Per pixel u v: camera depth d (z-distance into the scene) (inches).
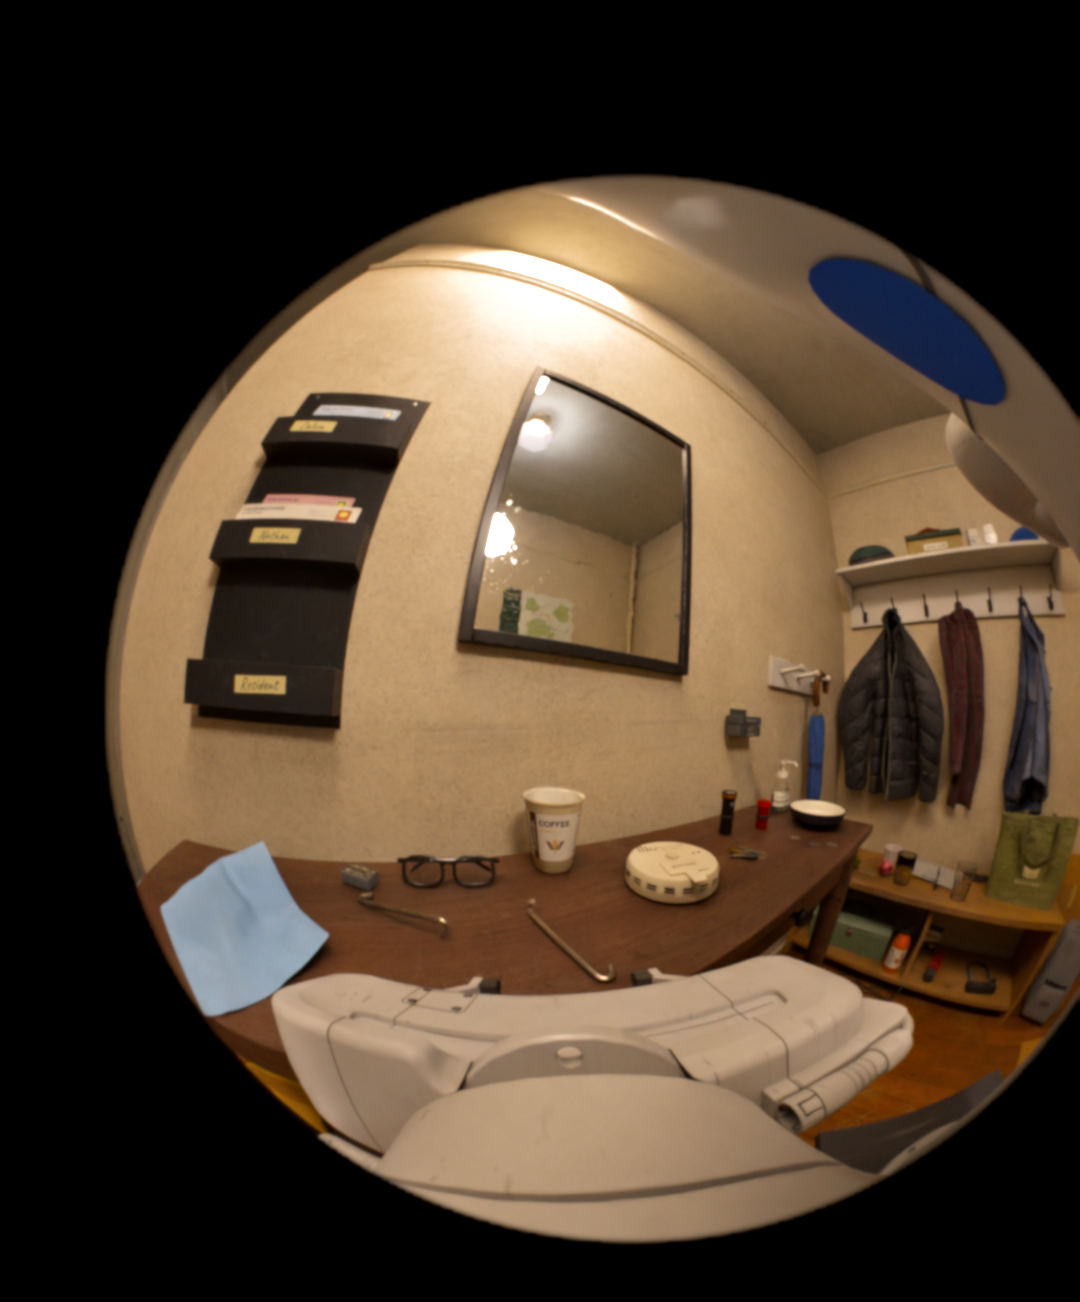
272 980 2.87
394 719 14.78
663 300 23.05
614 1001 3.43
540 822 15.18
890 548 44.07
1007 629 26.99
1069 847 10.65
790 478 43.03
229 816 7.70
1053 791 18.65
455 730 16.93
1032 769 20.50
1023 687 22.69
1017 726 23.56
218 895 2.88
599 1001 3.44
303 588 10.84
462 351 13.19
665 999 3.39
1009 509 3.08
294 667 9.98
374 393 10.39
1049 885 11.90
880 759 44.22
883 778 42.18
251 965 2.55
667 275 17.75
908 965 24.83
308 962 4.60
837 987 2.54
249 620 8.75
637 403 23.74
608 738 23.15
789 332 24.77
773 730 36.73
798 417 44.64
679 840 21.78
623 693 23.82
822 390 35.46
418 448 13.63
